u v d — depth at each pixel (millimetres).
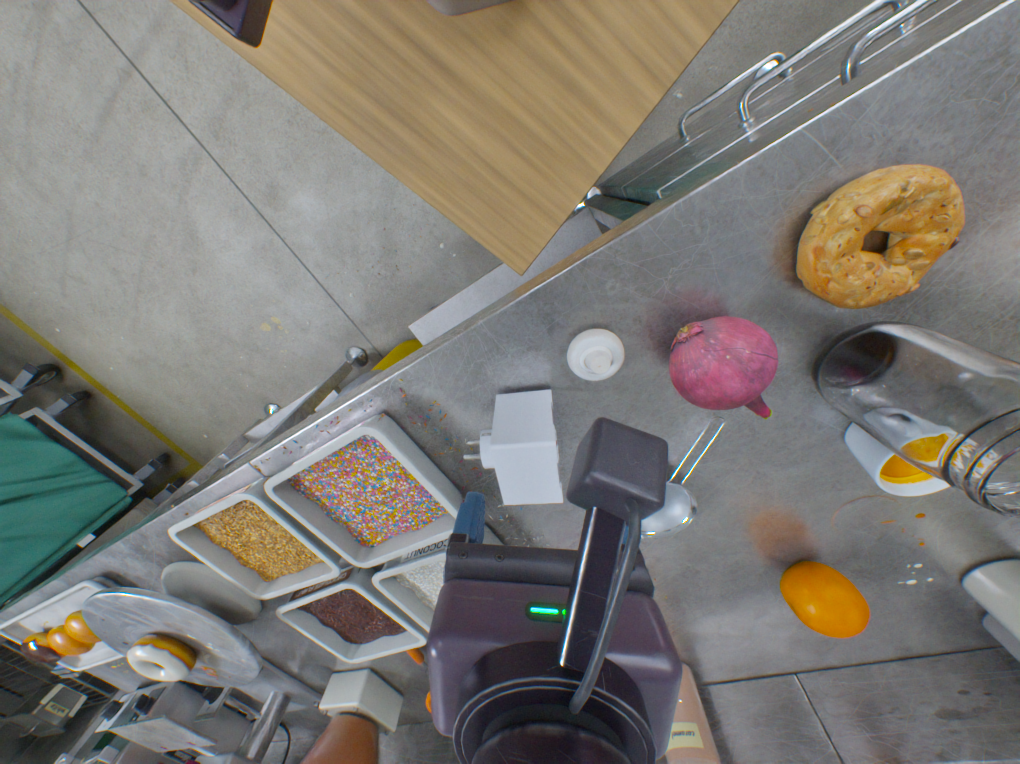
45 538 1366
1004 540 370
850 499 368
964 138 225
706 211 260
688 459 367
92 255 1334
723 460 363
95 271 1365
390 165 429
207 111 1063
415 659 607
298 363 1461
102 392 1667
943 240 231
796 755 472
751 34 853
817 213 244
